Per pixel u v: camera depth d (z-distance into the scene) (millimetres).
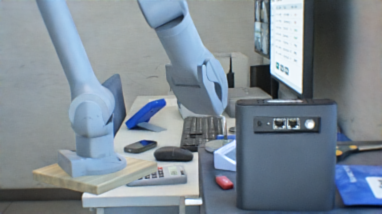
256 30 2407
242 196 752
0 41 3168
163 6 853
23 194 3323
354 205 763
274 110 724
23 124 3255
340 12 1588
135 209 1195
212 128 1745
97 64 3189
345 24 1541
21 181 3319
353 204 747
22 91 3220
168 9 856
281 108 723
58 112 3241
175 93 993
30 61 3188
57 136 3267
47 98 3226
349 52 1510
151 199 1186
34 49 3175
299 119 734
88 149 890
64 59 875
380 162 973
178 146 1609
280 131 740
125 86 3211
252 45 3164
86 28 3152
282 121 749
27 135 3267
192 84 956
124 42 3165
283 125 738
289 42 1658
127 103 3229
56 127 3257
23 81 3209
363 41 1390
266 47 2125
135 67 3191
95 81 893
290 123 749
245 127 733
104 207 1201
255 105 728
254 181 745
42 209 3181
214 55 2943
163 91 3215
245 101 752
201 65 924
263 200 748
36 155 3289
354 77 1470
